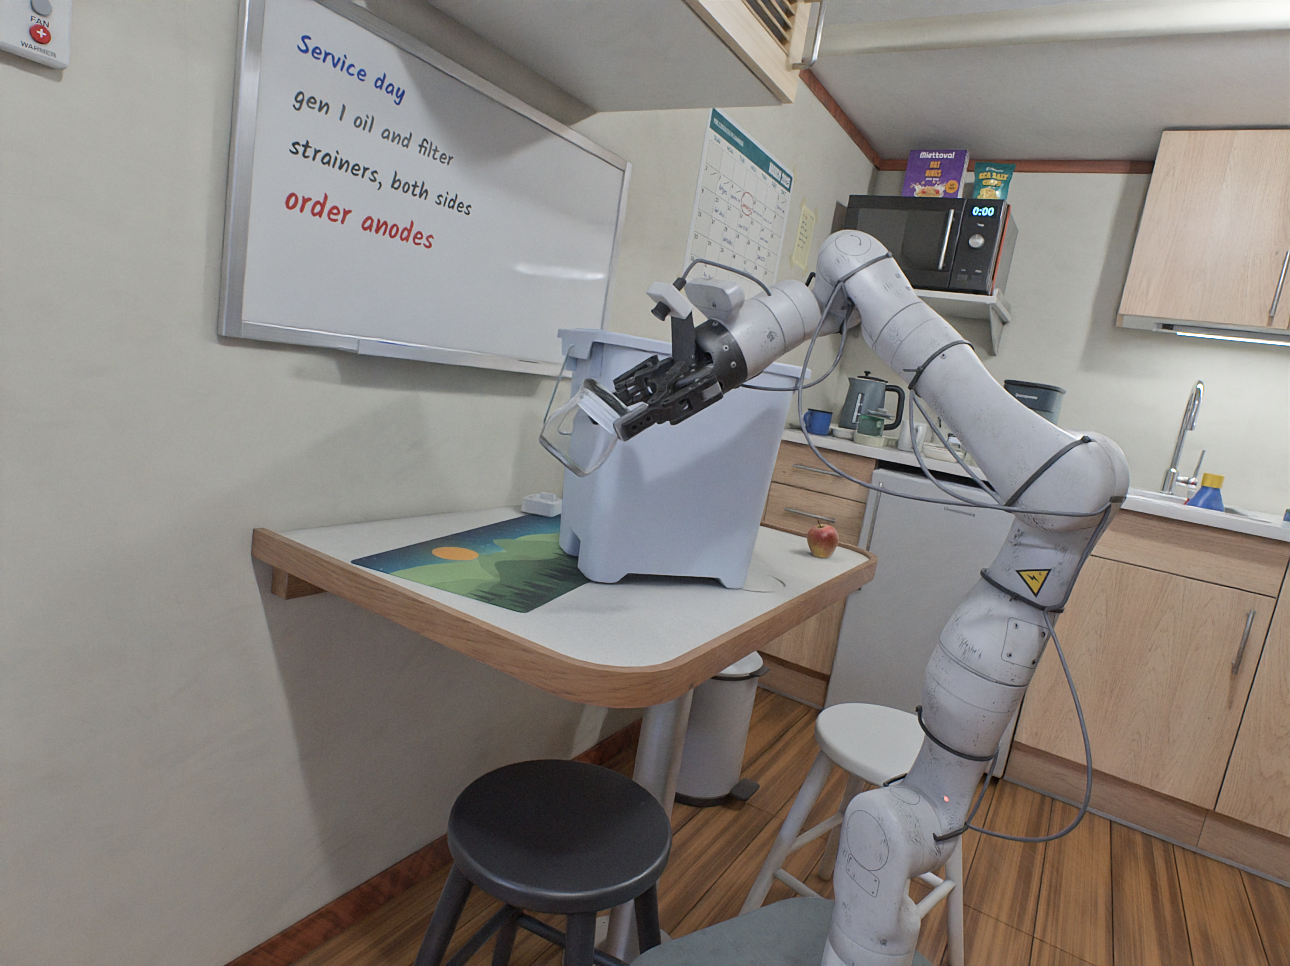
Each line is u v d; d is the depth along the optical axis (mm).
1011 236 2442
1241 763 1873
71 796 870
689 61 1099
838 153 2437
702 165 1747
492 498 1381
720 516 1068
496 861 866
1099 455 618
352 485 1112
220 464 937
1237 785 1879
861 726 1391
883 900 760
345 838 1250
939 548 2183
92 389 801
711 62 1090
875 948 774
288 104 900
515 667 763
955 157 2440
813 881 1615
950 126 2357
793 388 784
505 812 963
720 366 734
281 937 1169
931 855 764
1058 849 1892
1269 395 2246
